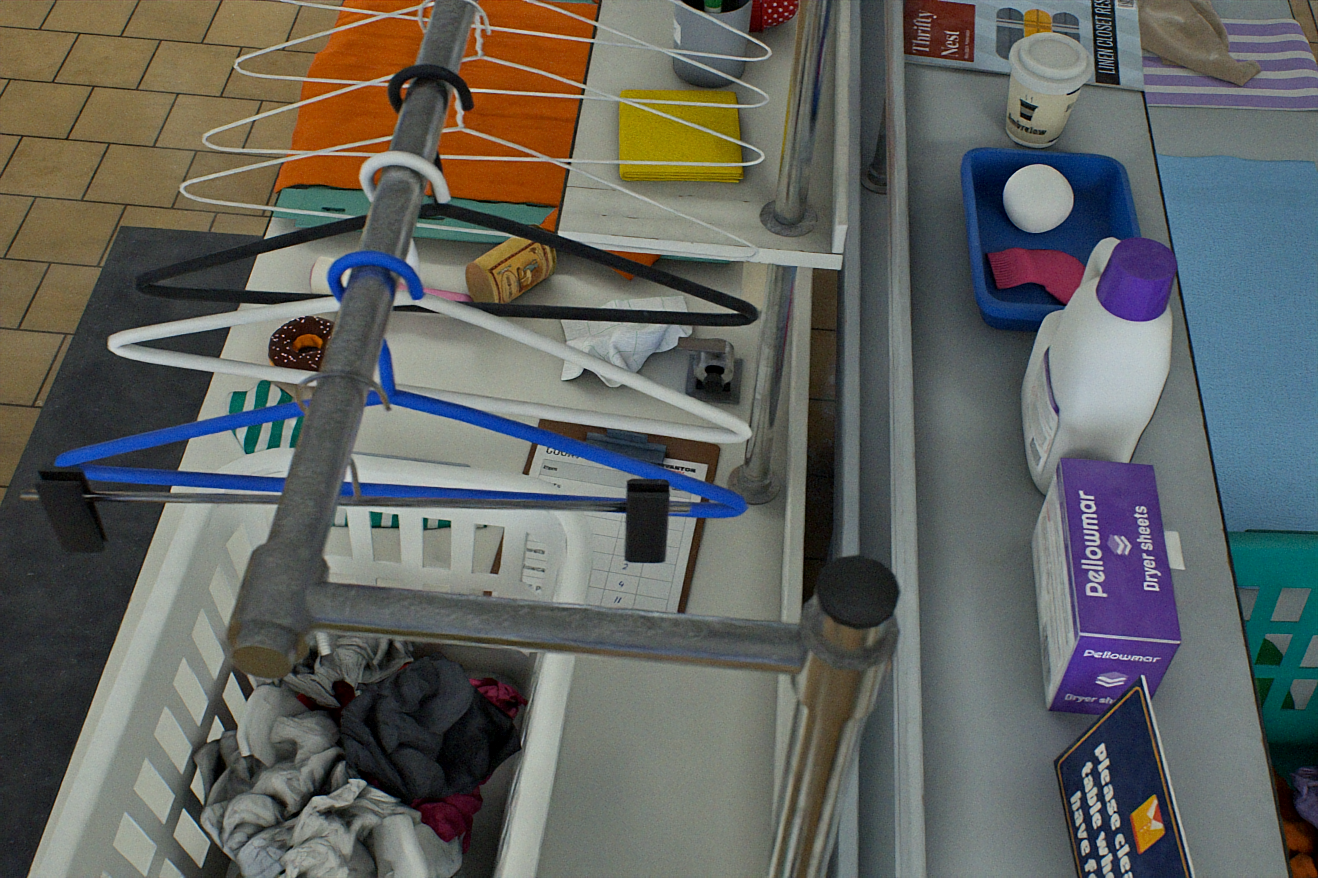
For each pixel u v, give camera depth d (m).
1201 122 2.494
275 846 1.423
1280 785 1.649
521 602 0.676
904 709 1.224
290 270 2.182
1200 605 1.341
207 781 1.510
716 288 2.197
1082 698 1.248
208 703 1.562
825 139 1.728
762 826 1.667
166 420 3.151
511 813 1.476
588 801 1.677
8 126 3.736
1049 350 1.372
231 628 0.663
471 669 1.771
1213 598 1.347
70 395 3.183
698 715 1.751
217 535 1.580
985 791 1.217
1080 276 1.589
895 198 1.615
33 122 3.750
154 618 1.473
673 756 1.717
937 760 1.233
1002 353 1.526
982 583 1.346
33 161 3.658
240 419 0.896
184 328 0.976
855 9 2.532
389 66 2.444
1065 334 1.316
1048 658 1.275
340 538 1.887
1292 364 2.146
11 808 2.593
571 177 1.667
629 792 1.686
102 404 3.171
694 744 1.727
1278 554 1.580
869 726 1.752
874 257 2.254
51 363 3.251
